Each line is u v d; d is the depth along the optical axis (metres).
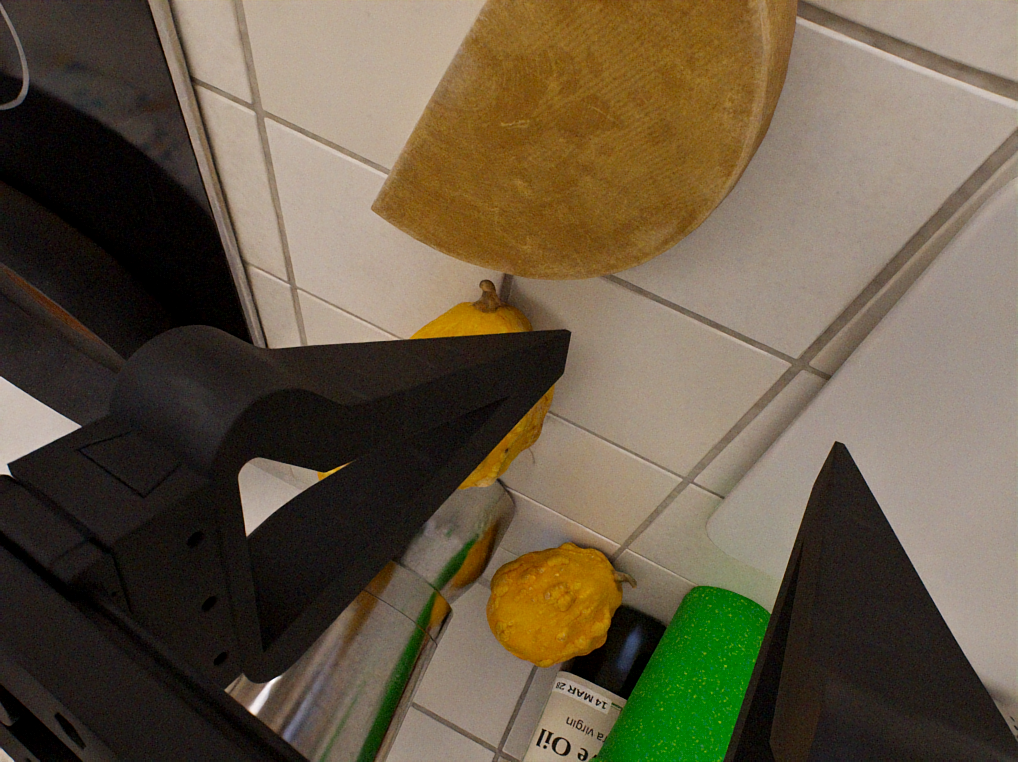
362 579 0.120
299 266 0.322
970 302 0.165
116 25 0.242
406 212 0.214
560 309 0.263
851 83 0.158
